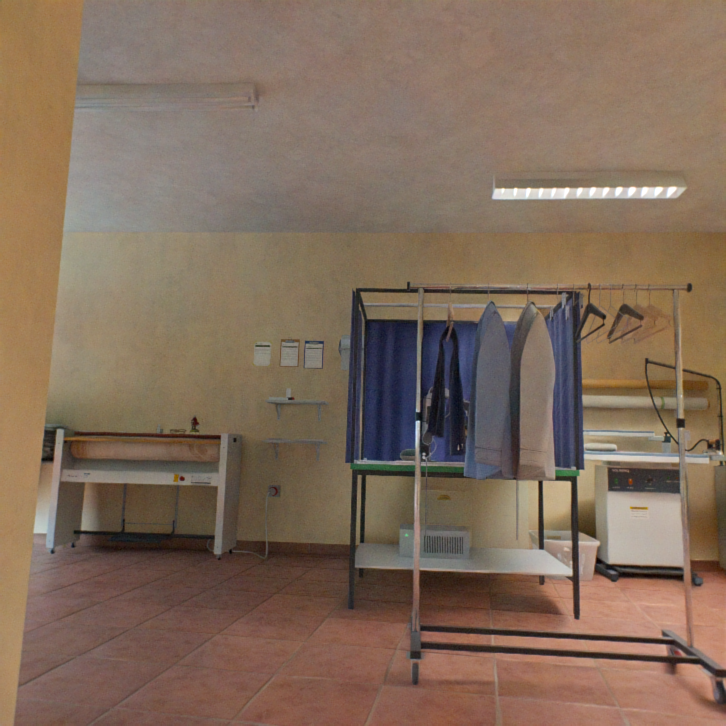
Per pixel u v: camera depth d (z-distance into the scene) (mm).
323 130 3720
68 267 5622
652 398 4848
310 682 2353
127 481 4856
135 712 2058
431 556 3774
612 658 2409
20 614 1019
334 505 5160
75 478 4893
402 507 5117
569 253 5298
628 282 5228
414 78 3176
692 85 3182
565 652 2425
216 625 3053
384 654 2691
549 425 2419
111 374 5457
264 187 4565
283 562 4730
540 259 5310
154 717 2024
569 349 3790
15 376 993
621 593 4017
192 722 1994
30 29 1020
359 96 3352
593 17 2706
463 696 2261
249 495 5224
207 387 5377
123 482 4856
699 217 4920
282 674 2428
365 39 2886
